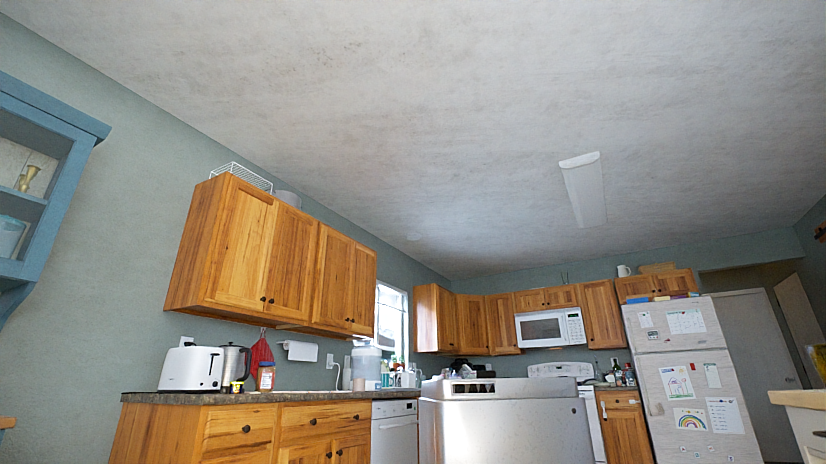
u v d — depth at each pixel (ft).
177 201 6.737
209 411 4.531
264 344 7.683
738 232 12.762
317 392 6.587
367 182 9.401
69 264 5.124
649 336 11.158
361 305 9.411
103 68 5.923
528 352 15.130
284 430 5.377
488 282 17.066
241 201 6.774
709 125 7.427
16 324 4.510
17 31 5.080
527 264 15.802
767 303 15.388
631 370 12.021
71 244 5.192
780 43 5.591
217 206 6.391
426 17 5.217
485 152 8.258
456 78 6.268
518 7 5.084
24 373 4.480
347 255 9.294
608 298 13.440
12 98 4.113
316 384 8.856
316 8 5.067
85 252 5.323
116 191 5.858
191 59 5.812
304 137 7.691
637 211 11.121
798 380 14.089
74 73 5.637
